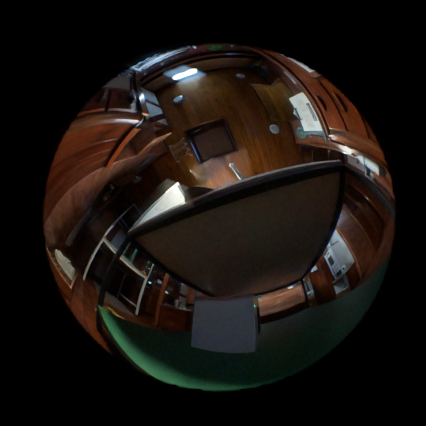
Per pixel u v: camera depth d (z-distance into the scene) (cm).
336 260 62.2
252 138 117.0
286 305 96.8
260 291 105.9
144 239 48.1
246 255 51.8
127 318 32.1
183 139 117.5
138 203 185.3
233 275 67.4
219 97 70.8
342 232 68.4
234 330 21.4
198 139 127.8
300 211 35.2
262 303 120.9
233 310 30.1
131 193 168.1
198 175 156.7
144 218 65.4
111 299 50.3
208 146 134.7
